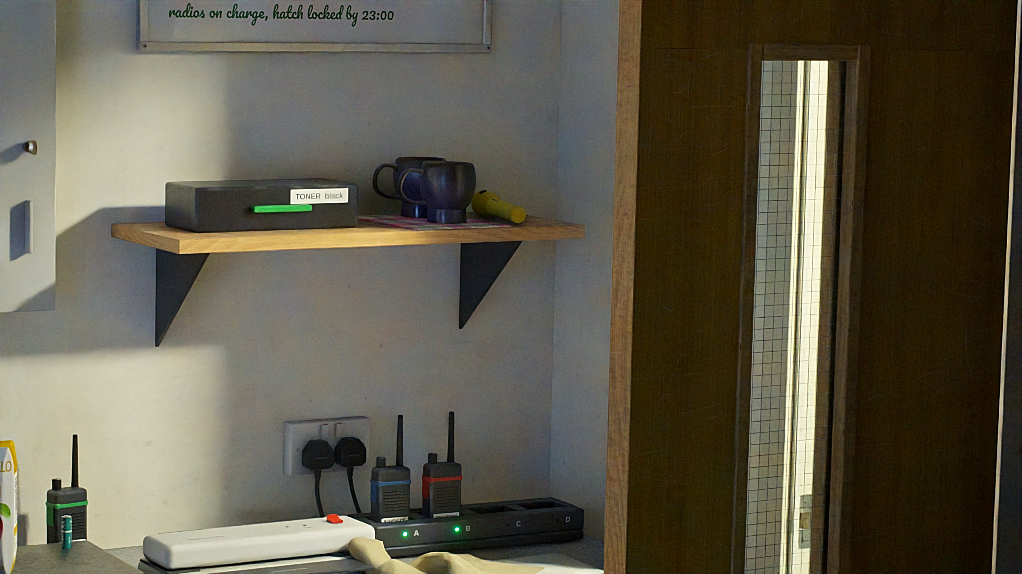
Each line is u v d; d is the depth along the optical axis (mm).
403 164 4264
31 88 3896
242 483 4267
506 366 4507
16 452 4056
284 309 4271
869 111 2804
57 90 4024
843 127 2821
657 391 2701
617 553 2718
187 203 3987
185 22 4108
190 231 3995
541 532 4245
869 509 2868
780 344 3969
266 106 4213
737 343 2747
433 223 4194
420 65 4352
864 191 2810
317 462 4273
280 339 4274
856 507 2858
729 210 2722
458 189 4170
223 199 3983
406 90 4343
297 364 4295
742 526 2775
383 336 4374
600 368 4427
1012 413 1903
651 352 2691
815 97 3920
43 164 3920
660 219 2678
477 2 4380
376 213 4340
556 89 4496
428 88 4365
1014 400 1903
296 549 3933
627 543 2704
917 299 2869
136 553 4123
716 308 2728
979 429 2938
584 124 4437
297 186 4048
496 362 4495
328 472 4318
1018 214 1884
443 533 4158
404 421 4413
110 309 4111
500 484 4528
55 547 3903
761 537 4031
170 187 4039
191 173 4157
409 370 4407
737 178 2723
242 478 4266
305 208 4040
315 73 4252
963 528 2943
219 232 3990
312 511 4341
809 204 3935
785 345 3958
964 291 2903
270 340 4264
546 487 4579
